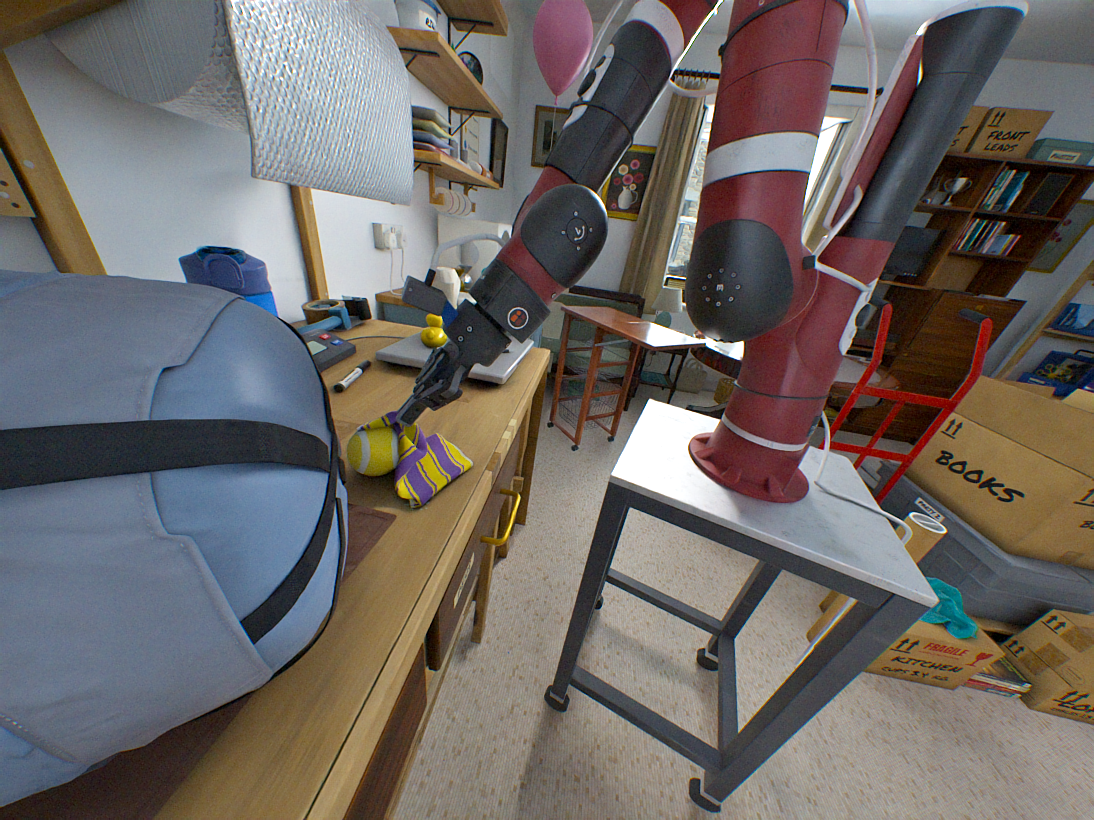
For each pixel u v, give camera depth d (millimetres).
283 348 204
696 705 1023
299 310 990
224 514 143
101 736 141
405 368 772
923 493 1434
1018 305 2331
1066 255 2531
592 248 380
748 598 937
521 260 367
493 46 1981
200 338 158
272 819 195
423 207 1548
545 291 385
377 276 1313
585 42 1422
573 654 818
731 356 1967
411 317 1338
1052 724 1114
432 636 371
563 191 364
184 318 160
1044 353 2664
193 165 684
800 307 461
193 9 401
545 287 382
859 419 2850
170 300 166
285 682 249
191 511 136
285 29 475
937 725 1065
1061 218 2227
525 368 869
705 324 432
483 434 572
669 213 2666
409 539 370
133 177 603
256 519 153
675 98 2370
